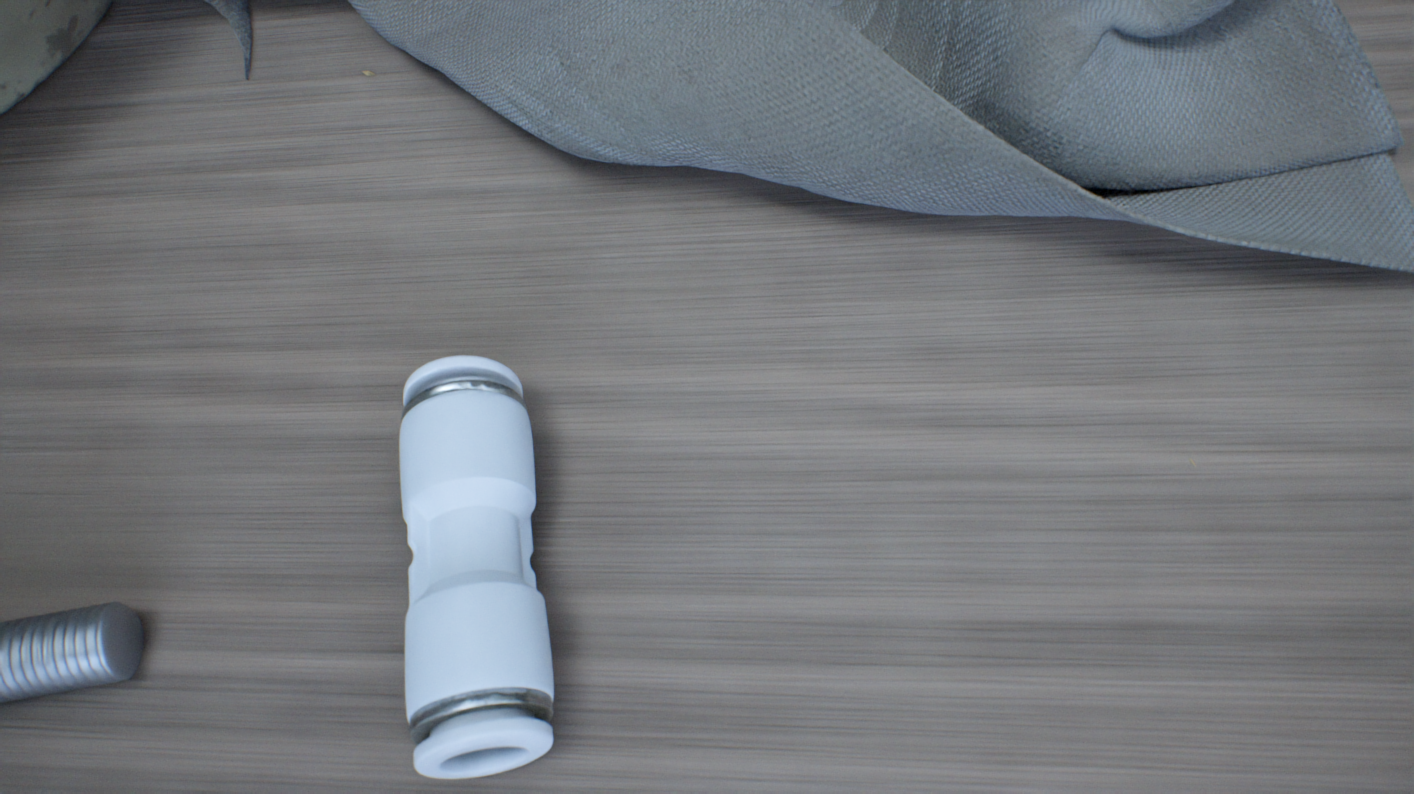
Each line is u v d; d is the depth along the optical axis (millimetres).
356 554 146
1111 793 118
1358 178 143
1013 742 122
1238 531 128
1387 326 136
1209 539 128
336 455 153
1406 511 126
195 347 166
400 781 131
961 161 135
